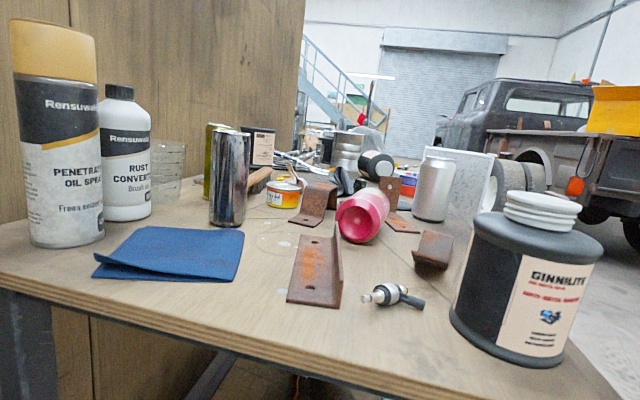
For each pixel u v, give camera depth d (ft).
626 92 7.379
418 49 35.214
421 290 1.124
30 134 0.991
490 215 0.897
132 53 1.813
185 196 1.896
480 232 0.855
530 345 0.785
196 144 2.594
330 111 26.687
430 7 34.099
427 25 34.524
